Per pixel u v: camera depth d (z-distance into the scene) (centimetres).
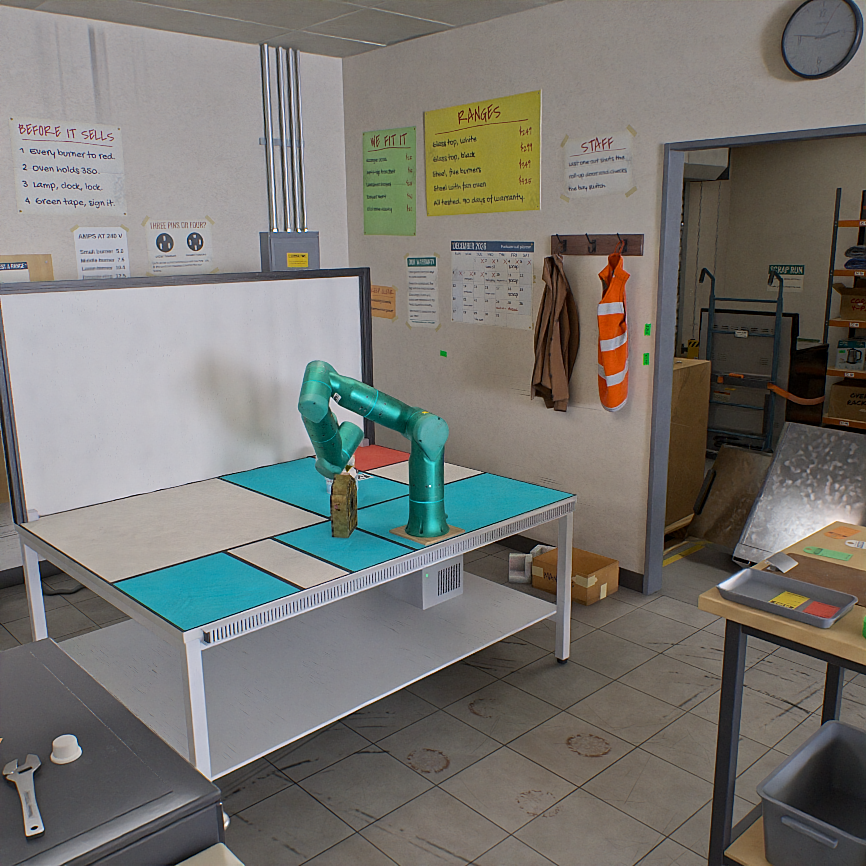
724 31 352.2
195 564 276.2
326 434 292.2
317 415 279.7
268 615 243.6
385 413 289.2
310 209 535.1
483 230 469.0
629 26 383.6
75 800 120.9
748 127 351.5
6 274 420.2
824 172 799.7
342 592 261.5
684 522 491.6
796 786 228.3
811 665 355.7
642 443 415.4
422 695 336.5
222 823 124.8
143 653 323.8
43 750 132.9
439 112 478.1
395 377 545.3
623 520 431.4
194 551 287.8
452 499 341.3
